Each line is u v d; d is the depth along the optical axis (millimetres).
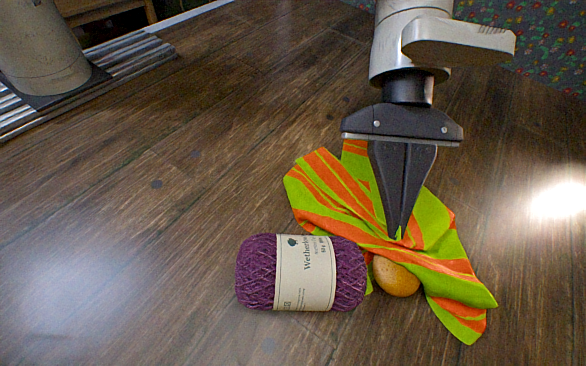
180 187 310
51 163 306
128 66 396
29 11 270
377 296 267
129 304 235
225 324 236
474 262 304
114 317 228
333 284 211
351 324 249
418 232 285
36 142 320
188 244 273
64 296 232
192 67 448
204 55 473
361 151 382
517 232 337
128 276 248
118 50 416
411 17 220
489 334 261
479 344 254
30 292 230
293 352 230
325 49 542
